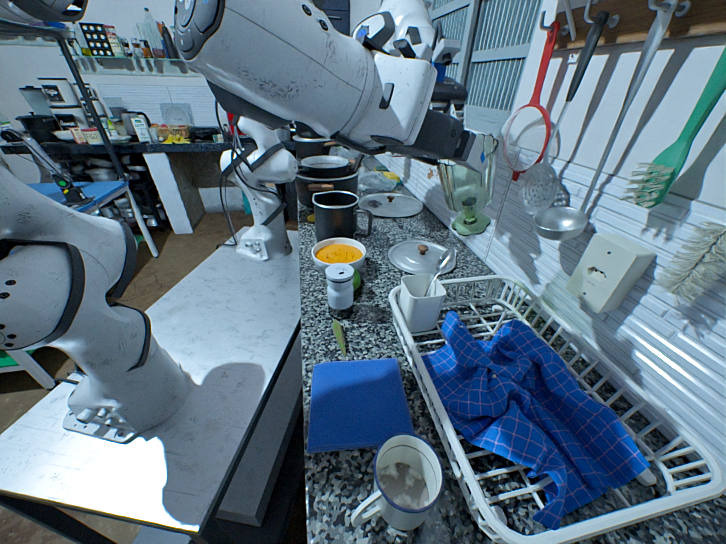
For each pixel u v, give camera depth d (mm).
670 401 425
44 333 350
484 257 853
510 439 367
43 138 2489
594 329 536
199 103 2889
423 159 450
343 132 276
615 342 497
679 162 364
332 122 264
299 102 234
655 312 434
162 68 2689
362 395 480
